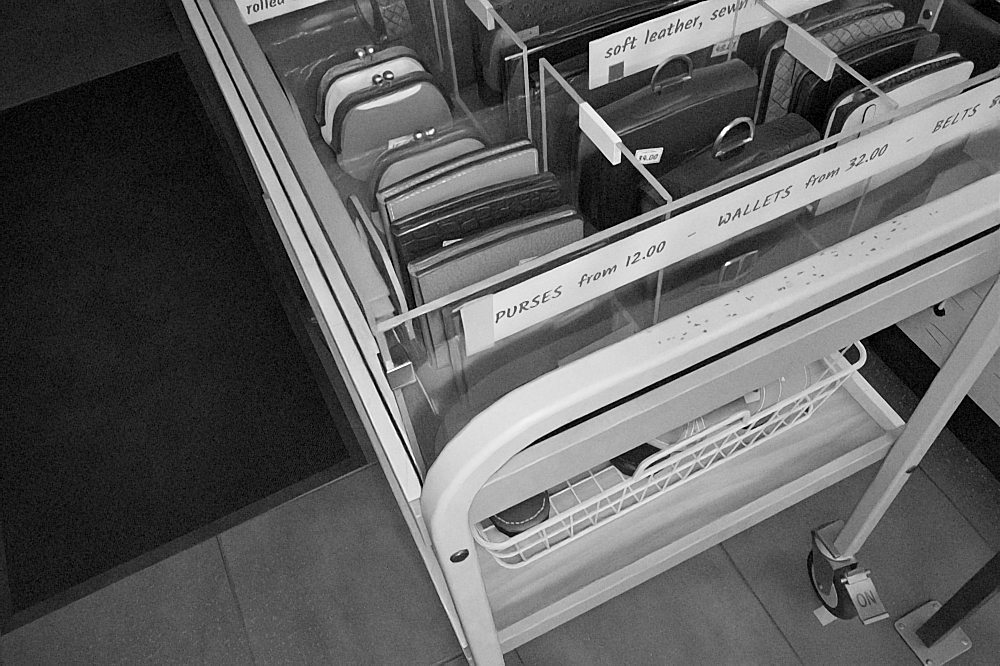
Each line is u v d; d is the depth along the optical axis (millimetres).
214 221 1691
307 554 1246
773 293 470
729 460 876
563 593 805
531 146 532
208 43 842
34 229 1720
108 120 1924
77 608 1224
